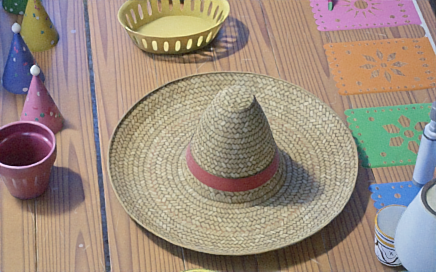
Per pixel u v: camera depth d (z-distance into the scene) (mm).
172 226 1878
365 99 2128
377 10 2328
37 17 2596
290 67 2189
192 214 1903
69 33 2690
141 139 2024
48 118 2414
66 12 2748
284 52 2221
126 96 2113
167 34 2245
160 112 2074
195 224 1888
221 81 2121
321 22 2294
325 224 1851
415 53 2231
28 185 2251
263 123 1879
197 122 2067
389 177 1982
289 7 2326
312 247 1860
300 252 1851
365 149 2032
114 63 2181
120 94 2117
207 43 2223
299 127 2064
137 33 2151
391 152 2027
